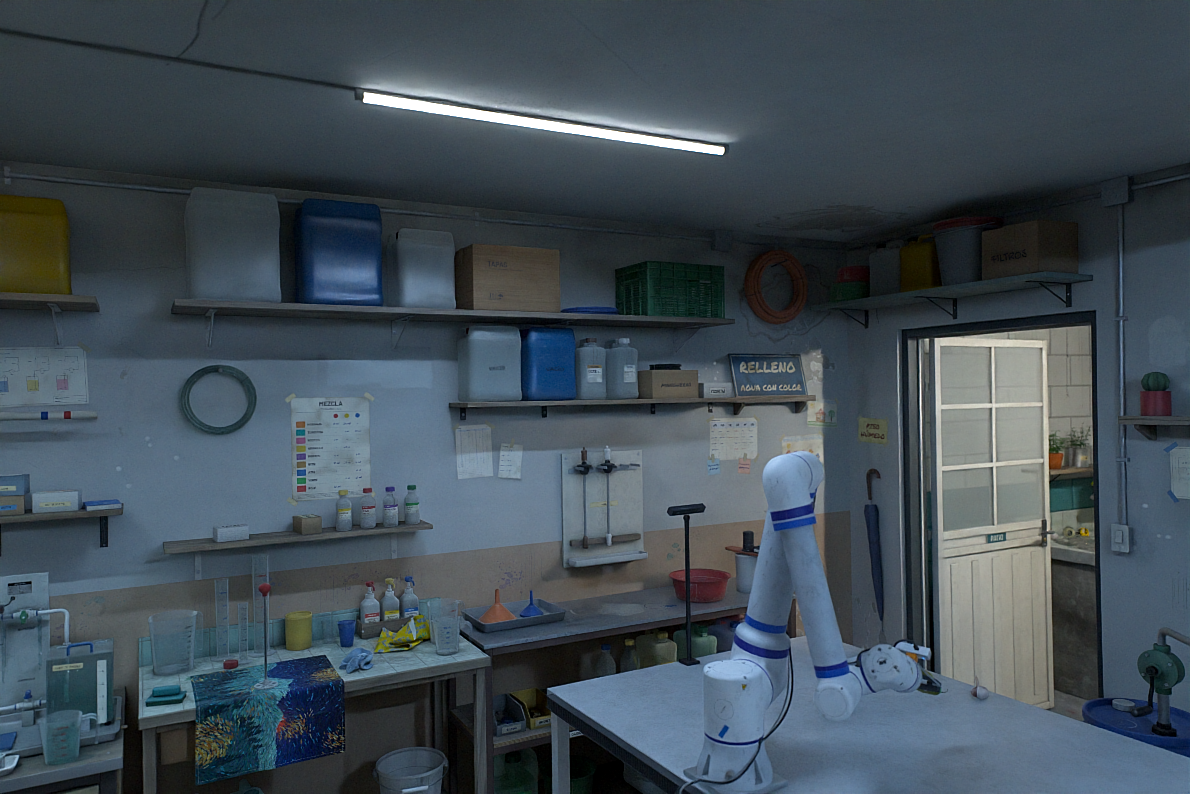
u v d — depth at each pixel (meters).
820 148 2.834
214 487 3.140
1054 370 5.446
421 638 3.228
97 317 2.970
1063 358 5.489
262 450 3.217
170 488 3.073
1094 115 2.565
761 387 4.278
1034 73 2.212
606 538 3.853
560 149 2.788
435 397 3.533
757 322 4.330
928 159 3.000
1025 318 3.735
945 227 3.708
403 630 3.218
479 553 3.622
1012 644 4.620
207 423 3.129
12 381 2.854
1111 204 3.331
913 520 4.311
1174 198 3.179
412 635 3.177
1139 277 3.289
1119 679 3.386
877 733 2.598
